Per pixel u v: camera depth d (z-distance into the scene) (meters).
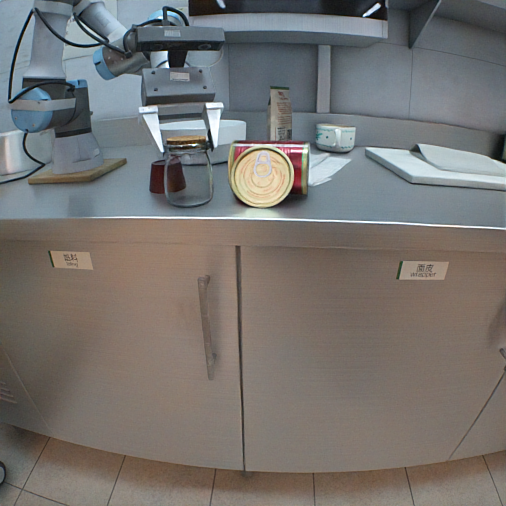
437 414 0.626
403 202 0.507
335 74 0.971
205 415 0.661
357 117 1.005
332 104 1.015
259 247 0.479
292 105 1.028
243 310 0.529
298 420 0.647
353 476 0.859
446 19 0.839
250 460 0.735
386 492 0.794
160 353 0.588
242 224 0.444
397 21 0.869
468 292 0.486
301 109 1.031
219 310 0.533
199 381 0.612
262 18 0.707
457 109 0.969
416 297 0.496
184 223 0.450
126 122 1.065
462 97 0.949
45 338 0.607
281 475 0.882
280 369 0.582
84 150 0.685
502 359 0.548
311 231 0.441
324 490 0.826
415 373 0.570
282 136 0.948
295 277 0.496
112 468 0.877
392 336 0.533
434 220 0.436
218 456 0.737
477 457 0.838
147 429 0.710
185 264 0.501
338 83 0.983
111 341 0.587
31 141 0.814
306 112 1.028
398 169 0.669
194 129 0.685
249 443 0.699
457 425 0.645
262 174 0.481
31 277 0.541
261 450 0.710
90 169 0.698
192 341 0.567
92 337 0.588
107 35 0.565
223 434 0.689
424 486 0.789
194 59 0.982
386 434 0.661
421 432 0.657
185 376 0.610
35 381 0.682
